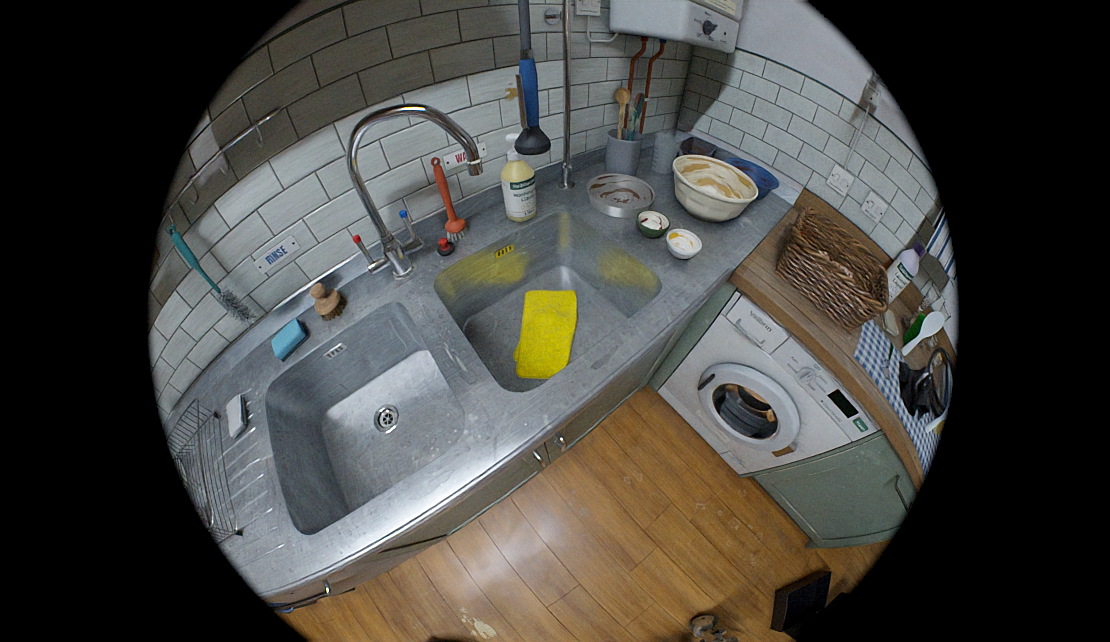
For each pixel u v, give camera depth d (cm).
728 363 84.9
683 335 99.1
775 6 40.2
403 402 68.6
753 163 83.9
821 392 58.5
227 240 36.2
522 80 38.2
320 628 58.0
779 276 63.7
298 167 40.5
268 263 46.6
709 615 71.9
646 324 56.1
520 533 103.2
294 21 18.5
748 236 72.8
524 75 37.4
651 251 68.4
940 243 28.3
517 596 86.9
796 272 58.2
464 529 103.5
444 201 64.4
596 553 97.5
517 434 44.5
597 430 129.1
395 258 60.5
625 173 87.1
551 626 78.5
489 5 39.7
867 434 47.0
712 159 75.3
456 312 76.5
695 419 120.5
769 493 102.3
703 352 94.4
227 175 29.1
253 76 20.7
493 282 80.5
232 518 28.1
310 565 28.2
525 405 47.3
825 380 56.2
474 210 78.0
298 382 54.8
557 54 57.7
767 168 87.4
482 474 40.4
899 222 49.7
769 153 82.5
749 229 74.8
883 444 41.9
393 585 84.9
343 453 59.7
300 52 24.9
